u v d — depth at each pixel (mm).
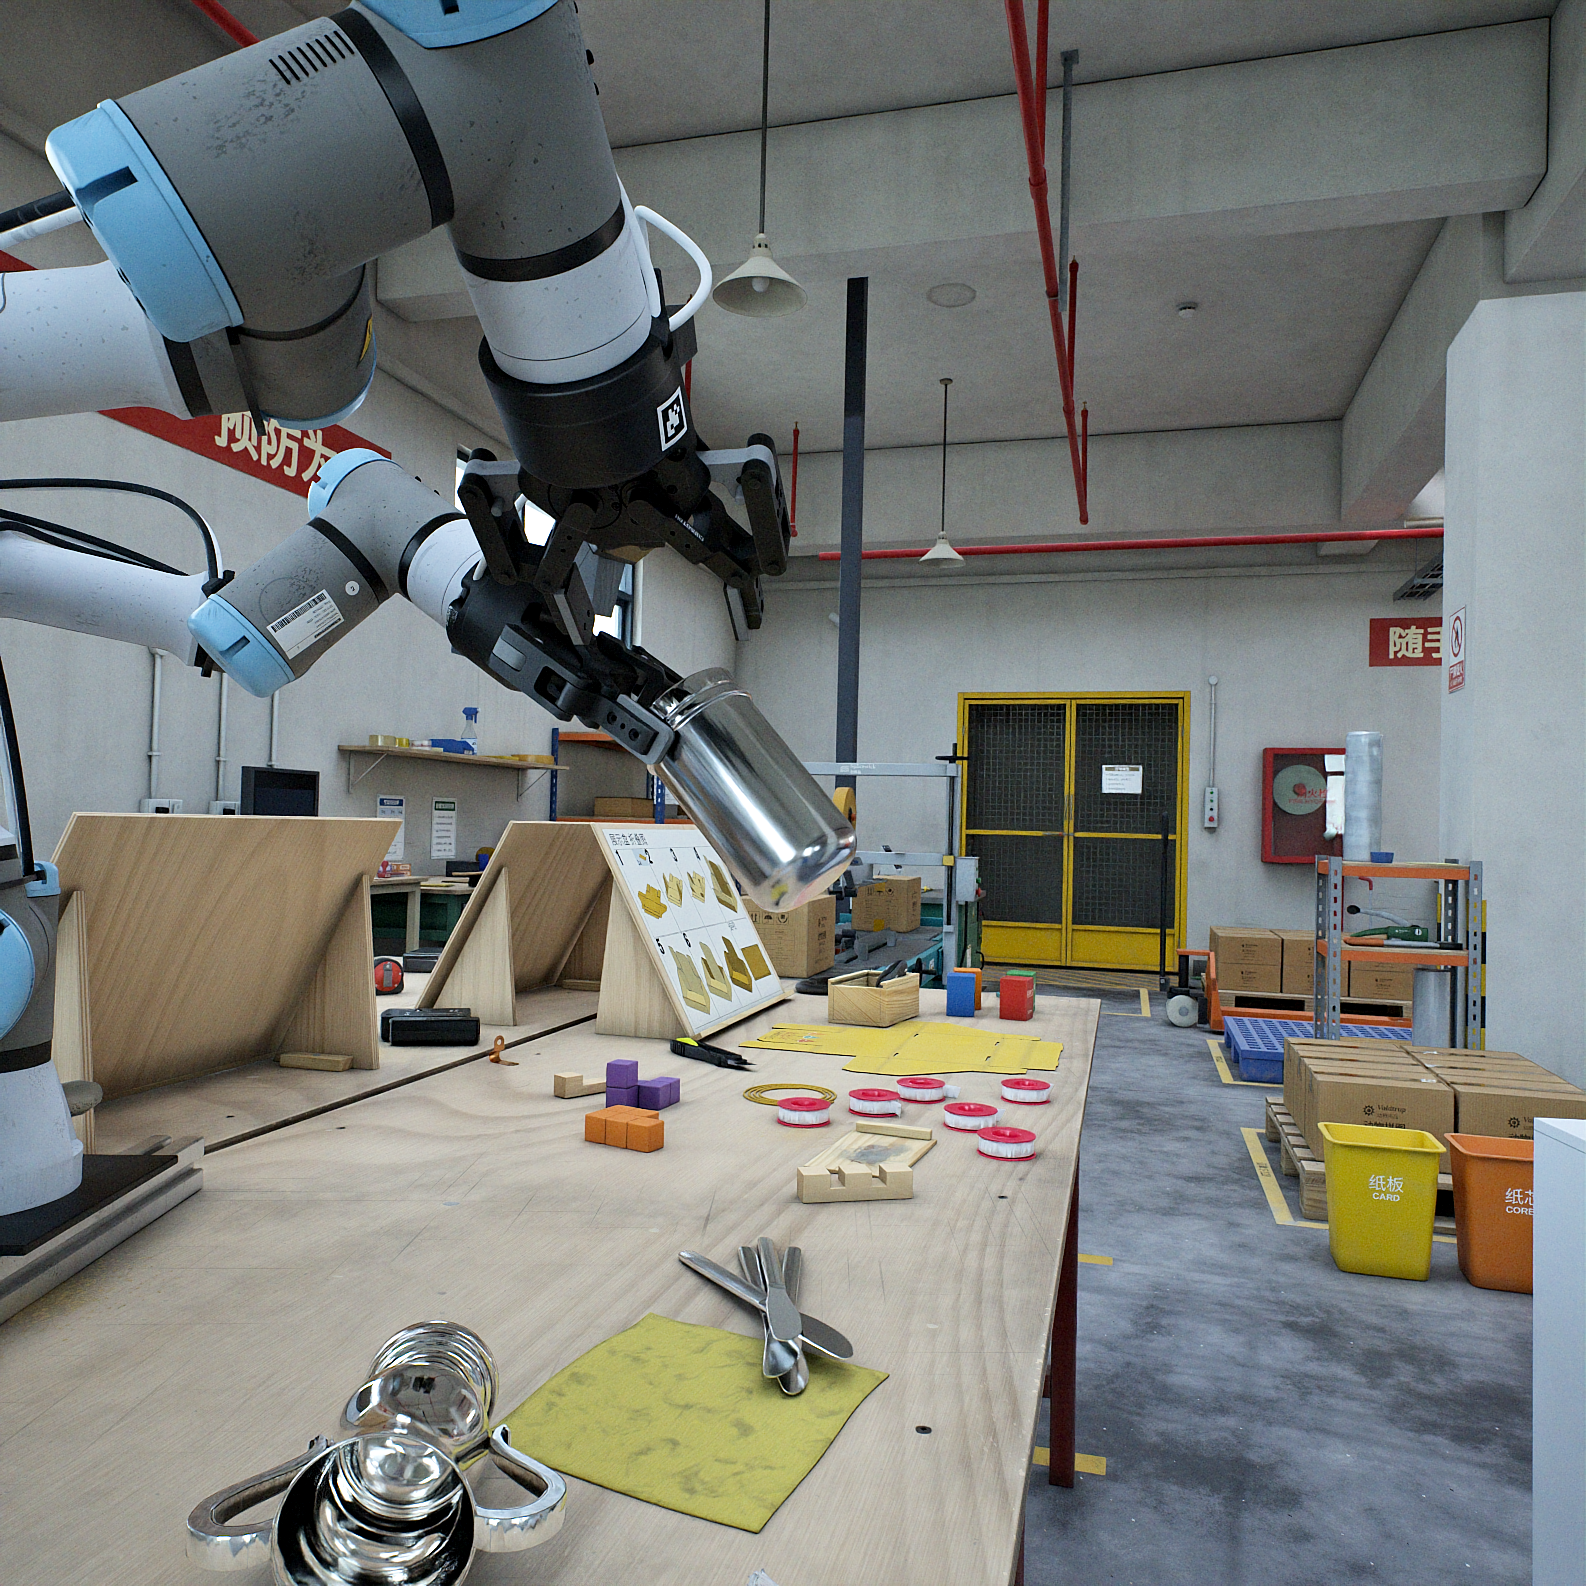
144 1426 568
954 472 8837
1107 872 11517
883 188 4759
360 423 5281
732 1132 1128
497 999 1680
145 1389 604
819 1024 1751
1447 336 5116
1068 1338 2024
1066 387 5305
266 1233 830
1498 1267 2954
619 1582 460
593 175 404
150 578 766
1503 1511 1988
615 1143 1068
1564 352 4559
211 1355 643
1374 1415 2302
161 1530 487
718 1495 517
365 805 5360
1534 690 4552
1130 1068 5609
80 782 3909
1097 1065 5660
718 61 4493
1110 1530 1899
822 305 6559
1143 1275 2990
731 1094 1285
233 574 747
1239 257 5912
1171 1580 1778
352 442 5224
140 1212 827
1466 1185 2987
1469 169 4203
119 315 432
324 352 436
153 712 4179
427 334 5768
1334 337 6830
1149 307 6491
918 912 5670
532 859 1770
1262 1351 2571
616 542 539
